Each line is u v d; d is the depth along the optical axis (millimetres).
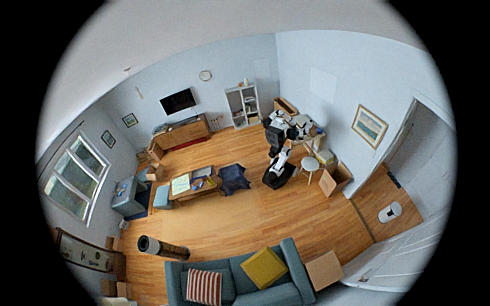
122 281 1326
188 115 3614
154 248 1223
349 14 311
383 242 1080
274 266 1203
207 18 421
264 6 363
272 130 1750
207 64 2787
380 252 879
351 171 1860
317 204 2143
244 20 645
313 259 1125
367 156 1452
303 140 2240
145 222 2343
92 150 2036
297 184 2498
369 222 1636
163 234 2141
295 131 1671
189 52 2456
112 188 2433
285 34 2175
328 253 1071
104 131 2473
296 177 2607
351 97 1436
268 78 3396
